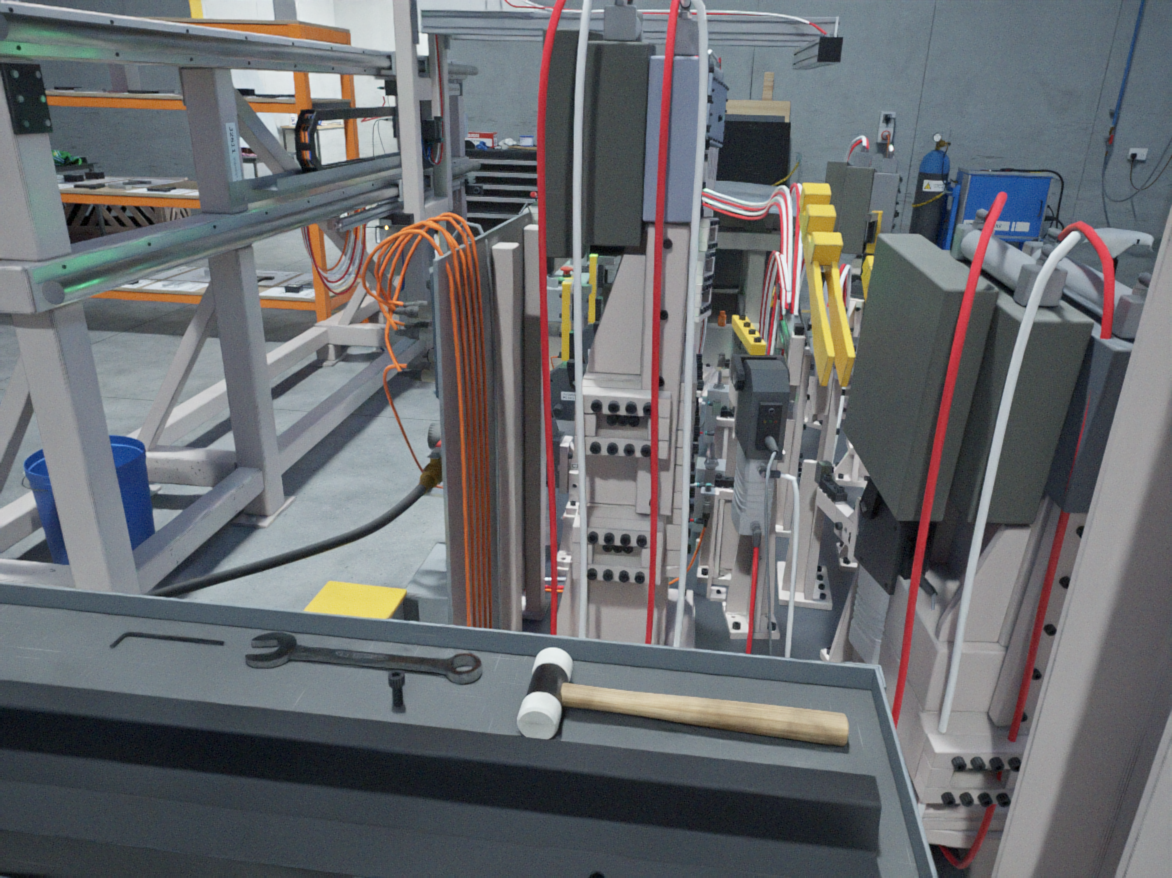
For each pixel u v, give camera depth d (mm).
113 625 939
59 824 633
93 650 897
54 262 1830
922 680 1115
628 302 1183
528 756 709
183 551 2394
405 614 1171
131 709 750
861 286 2476
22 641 909
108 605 957
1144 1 5821
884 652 1253
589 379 1213
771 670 877
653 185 1065
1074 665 849
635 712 805
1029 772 901
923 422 983
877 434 1112
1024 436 935
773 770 701
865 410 1160
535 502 1519
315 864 606
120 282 1935
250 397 2713
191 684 851
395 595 1102
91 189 4607
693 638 1494
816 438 2483
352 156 4881
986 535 1118
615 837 687
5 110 1683
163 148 7114
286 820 642
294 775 729
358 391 3558
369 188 3468
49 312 1834
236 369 2684
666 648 884
